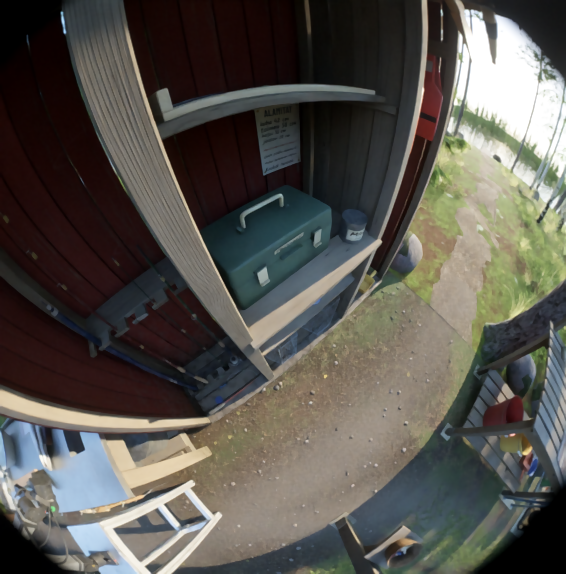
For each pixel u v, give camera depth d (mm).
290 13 251
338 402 1147
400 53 218
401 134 407
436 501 512
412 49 179
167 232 206
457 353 1162
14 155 129
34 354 268
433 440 840
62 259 409
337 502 730
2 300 201
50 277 396
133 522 528
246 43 316
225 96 215
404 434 931
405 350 1273
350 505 698
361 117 479
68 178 304
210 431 1092
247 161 664
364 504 682
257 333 587
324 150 701
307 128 665
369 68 321
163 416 751
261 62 393
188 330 1094
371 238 764
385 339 1346
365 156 577
